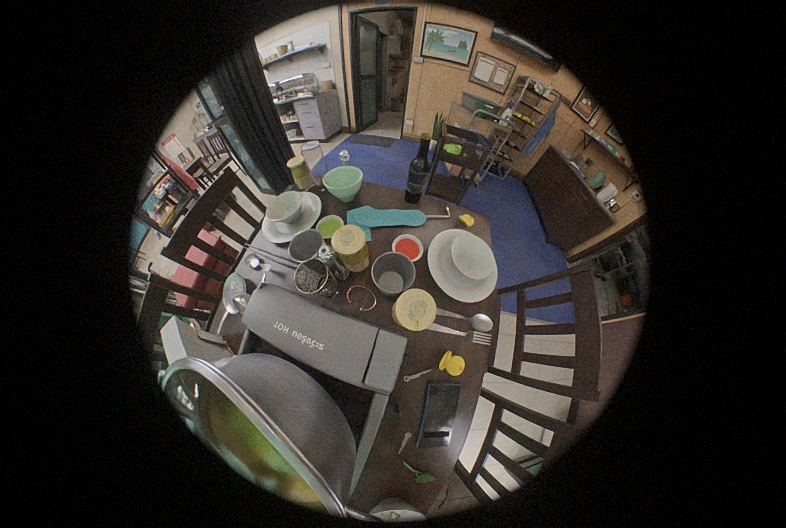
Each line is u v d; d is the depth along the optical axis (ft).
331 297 0.960
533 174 5.457
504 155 5.332
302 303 0.688
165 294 0.588
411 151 6.455
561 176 3.627
